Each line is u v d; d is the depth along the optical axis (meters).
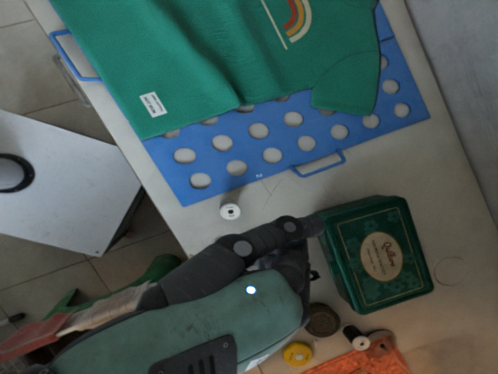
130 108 0.411
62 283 1.205
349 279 0.435
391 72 0.476
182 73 0.418
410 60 0.484
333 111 0.471
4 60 1.095
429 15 0.463
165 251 1.262
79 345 0.121
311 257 0.489
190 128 0.432
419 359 0.545
